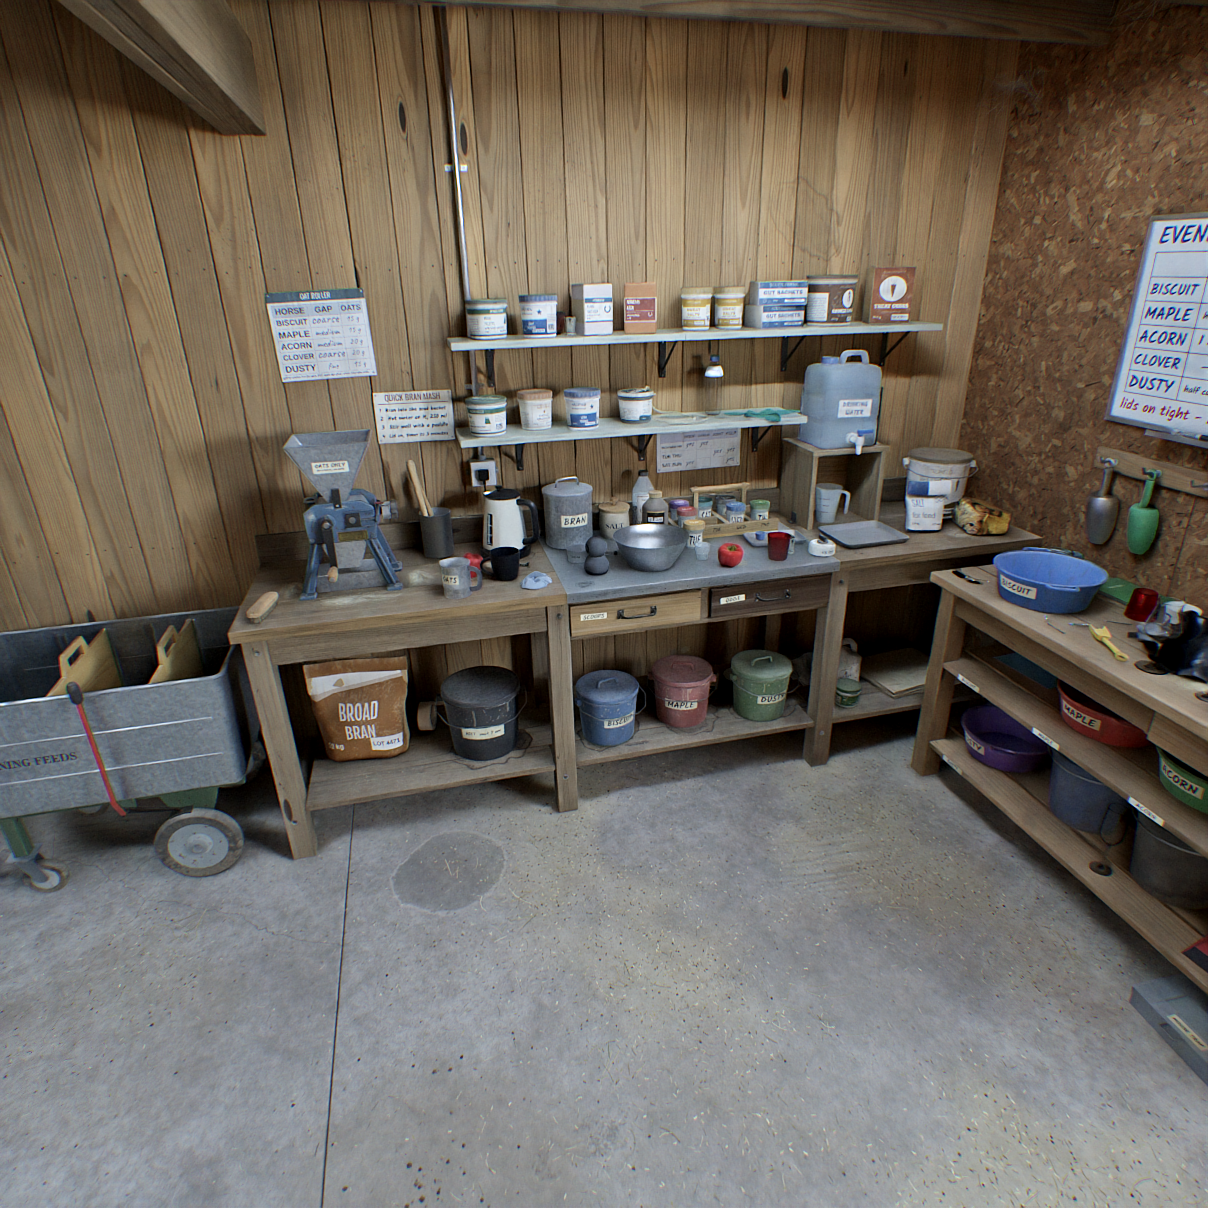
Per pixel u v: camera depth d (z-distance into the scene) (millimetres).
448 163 2324
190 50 1381
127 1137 1682
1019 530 2790
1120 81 2265
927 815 2635
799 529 2853
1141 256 2276
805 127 2537
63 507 2430
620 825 2626
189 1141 1674
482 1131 1687
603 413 2749
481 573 2503
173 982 2064
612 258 2550
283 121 2180
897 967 2063
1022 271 2728
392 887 2379
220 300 2319
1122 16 2230
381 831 2622
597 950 2141
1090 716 2154
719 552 2480
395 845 2556
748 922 2221
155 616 2571
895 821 2611
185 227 2221
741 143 2508
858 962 2082
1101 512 2460
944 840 2518
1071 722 2231
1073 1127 1659
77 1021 1955
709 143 2484
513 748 2698
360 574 2381
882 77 2534
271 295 2340
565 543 2685
